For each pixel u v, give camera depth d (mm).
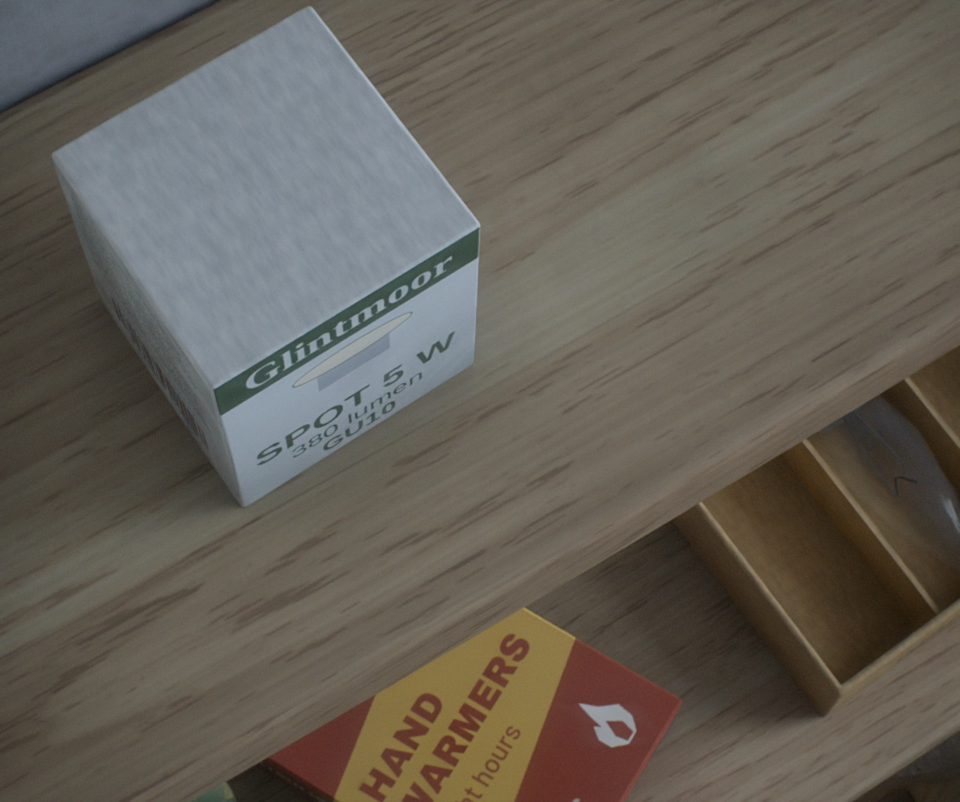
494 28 448
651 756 731
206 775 394
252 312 353
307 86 370
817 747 741
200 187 362
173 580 399
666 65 445
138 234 359
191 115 368
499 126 438
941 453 771
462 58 445
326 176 363
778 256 427
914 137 439
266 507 405
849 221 431
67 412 412
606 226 429
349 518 404
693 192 433
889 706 747
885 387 438
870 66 445
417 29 447
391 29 447
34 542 402
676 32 448
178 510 405
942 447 767
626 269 426
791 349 419
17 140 436
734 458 414
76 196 364
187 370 360
